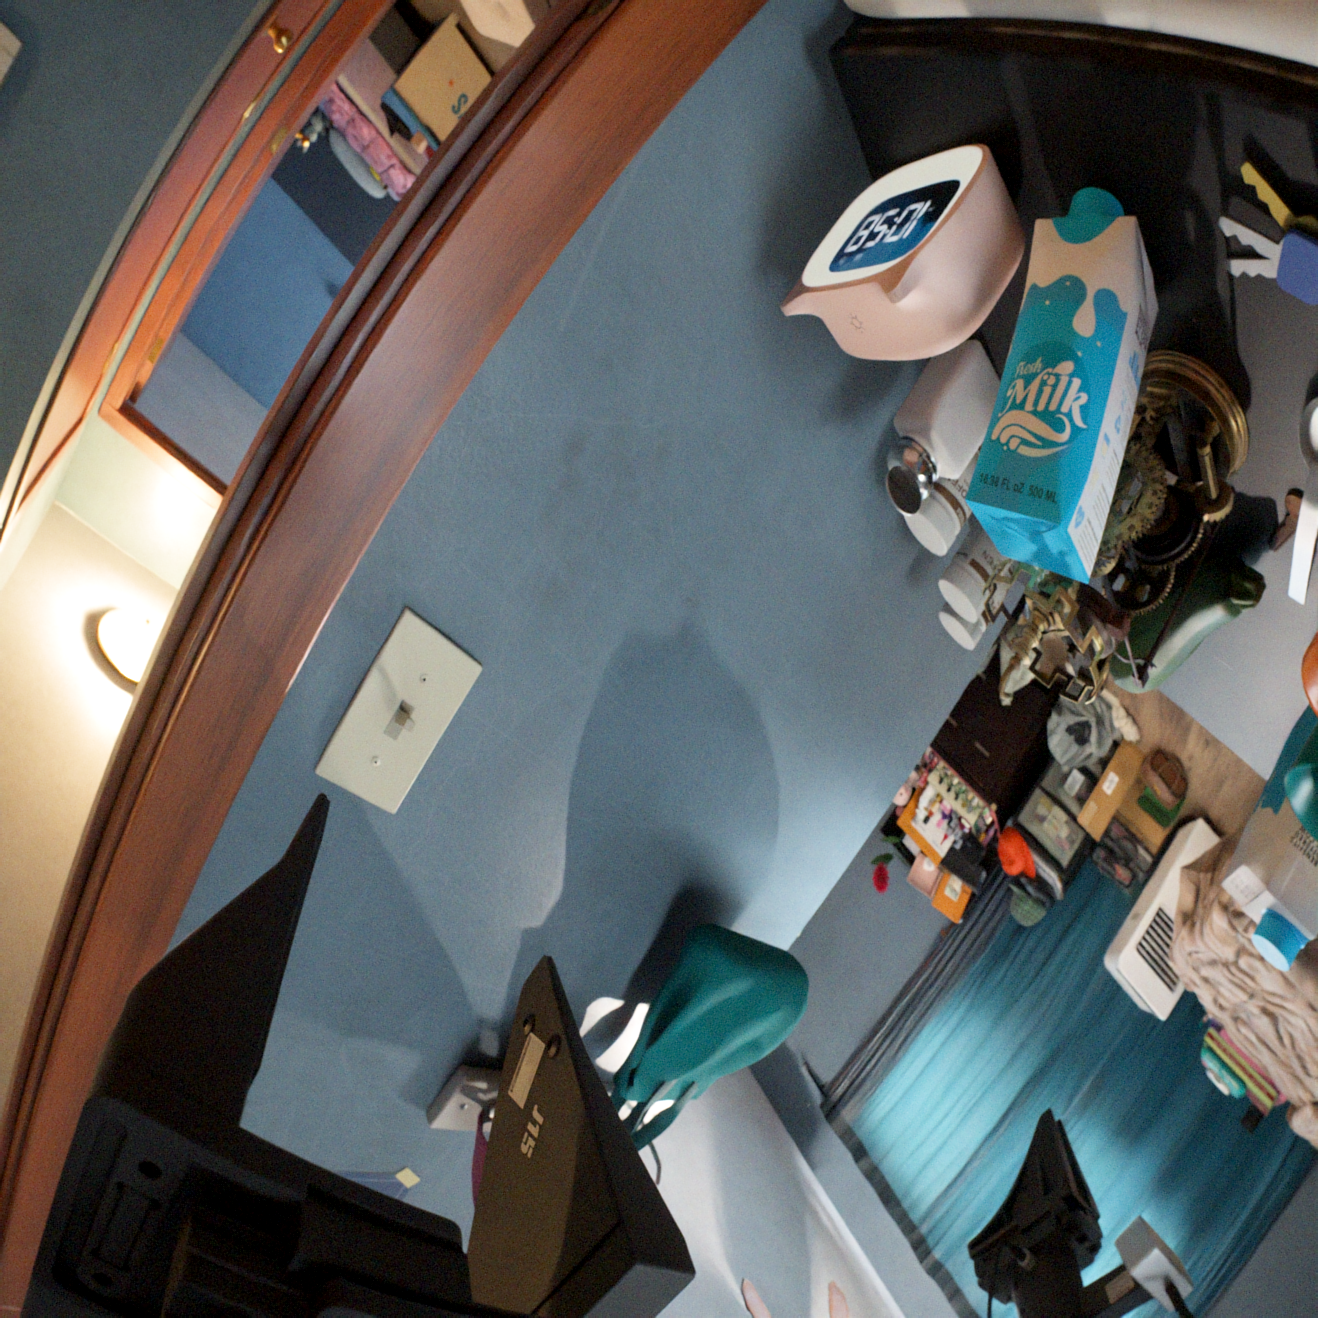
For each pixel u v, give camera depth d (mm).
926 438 443
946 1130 2812
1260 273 201
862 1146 3033
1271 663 348
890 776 873
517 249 317
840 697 708
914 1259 2737
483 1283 130
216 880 377
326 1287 64
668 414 433
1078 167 256
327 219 4438
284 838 397
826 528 575
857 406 531
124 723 349
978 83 269
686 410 440
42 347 869
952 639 813
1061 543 256
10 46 609
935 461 449
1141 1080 2371
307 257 4532
